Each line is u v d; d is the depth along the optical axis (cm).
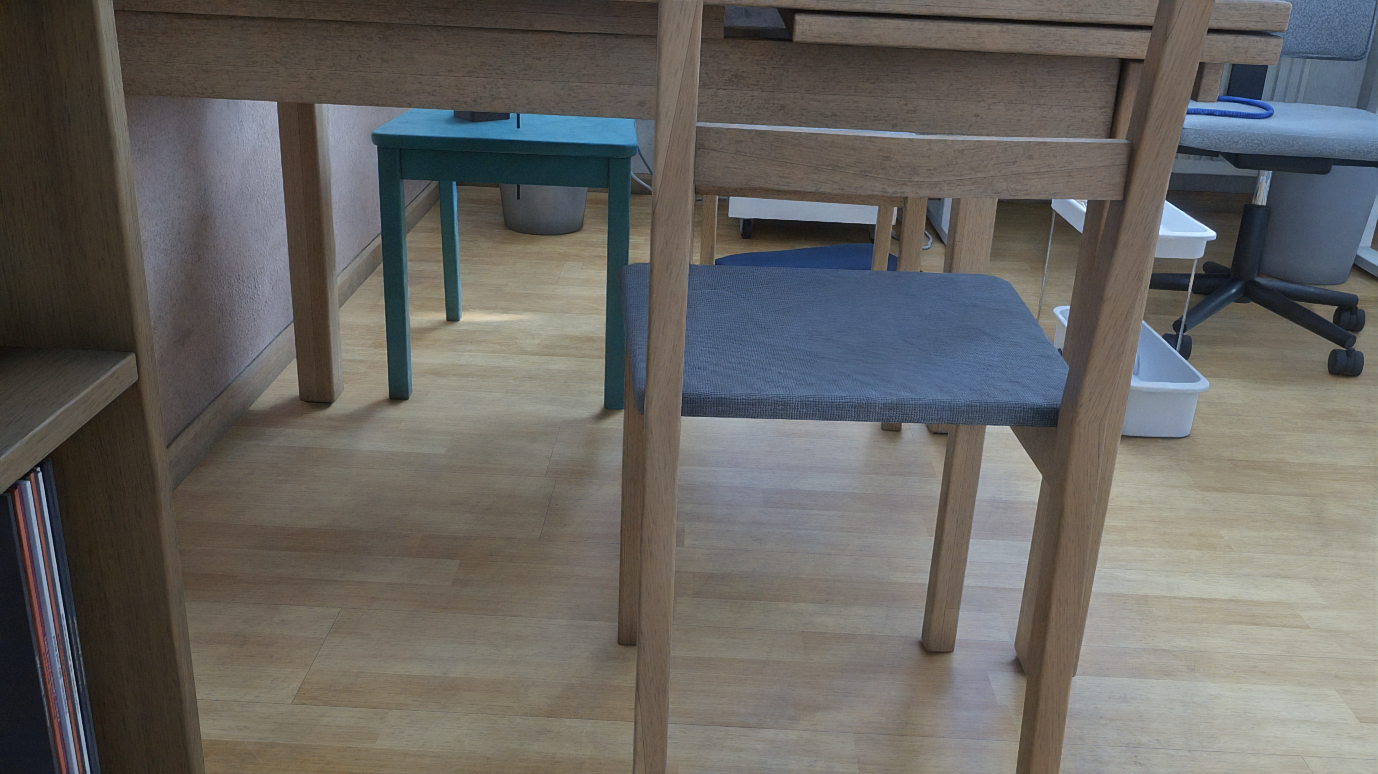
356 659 140.6
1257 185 253.7
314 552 162.4
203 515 170.3
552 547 166.3
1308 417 221.8
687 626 149.9
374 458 189.3
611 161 195.6
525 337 242.7
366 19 117.8
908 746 130.5
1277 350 255.4
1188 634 153.2
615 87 120.8
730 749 128.8
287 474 183.0
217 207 190.5
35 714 72.0
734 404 99.1
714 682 139.6
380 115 282.5
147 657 81.3
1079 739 132.9
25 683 71.2
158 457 76.5
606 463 191.3
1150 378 229.8
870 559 167.1
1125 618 156.0
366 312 252.4
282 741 126.8
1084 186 87.0
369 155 275.0
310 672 138.0
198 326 185.5
